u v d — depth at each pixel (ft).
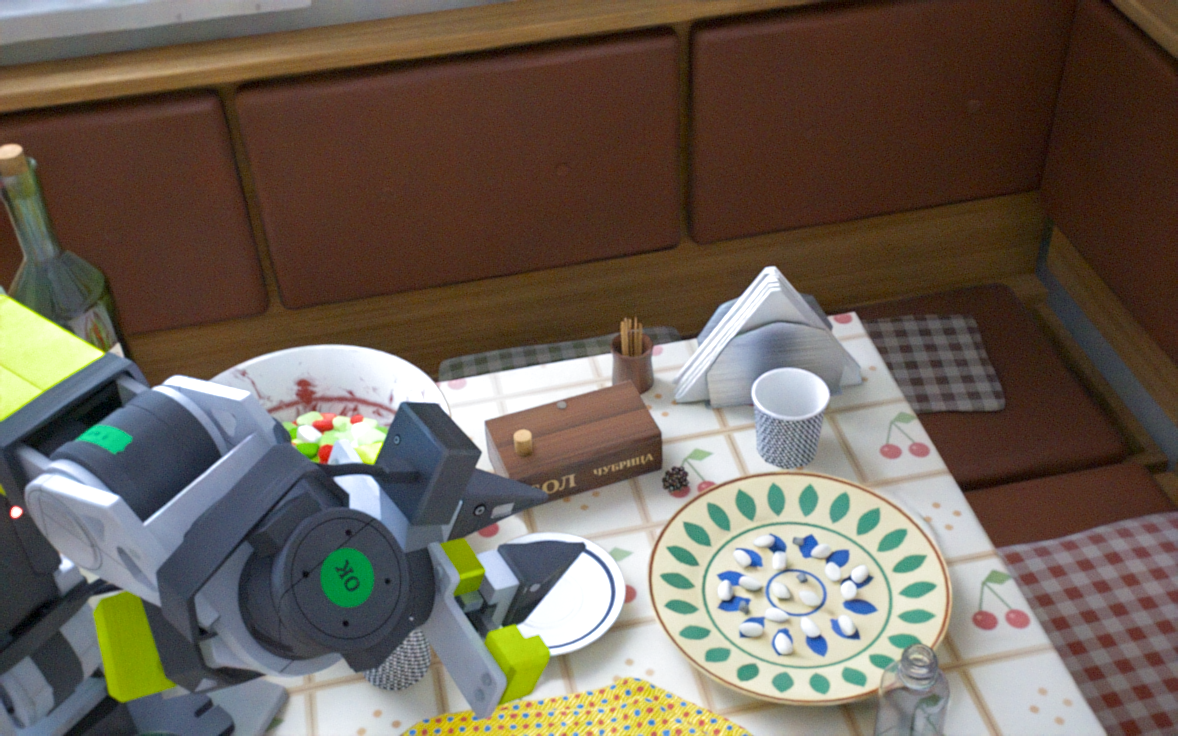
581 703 3.180
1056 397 5.369
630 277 5.765
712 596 3.381
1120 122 4.987
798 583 3.402
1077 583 4.521
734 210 5.509
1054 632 4.373
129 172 4.863
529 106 5.030
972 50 5.284
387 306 5.597
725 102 5.194
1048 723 3.106
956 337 5.644
